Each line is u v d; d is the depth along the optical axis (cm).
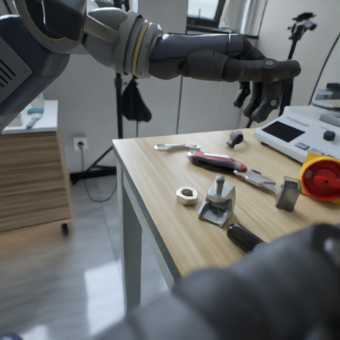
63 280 95.8
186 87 166.9
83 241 115.8
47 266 101.1
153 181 34.3
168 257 23.2
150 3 131.7
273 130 50.0
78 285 94.4
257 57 21.9
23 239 113.4
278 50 156.6
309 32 136.5
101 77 140.3
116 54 22.8
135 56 23.0
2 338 58.9
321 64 131.9
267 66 20.3
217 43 21.6
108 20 21.6
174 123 177.2
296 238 5.5
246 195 32.9
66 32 15.5
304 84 142.6
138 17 24.9
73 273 99.2
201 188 33.6
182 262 21.8
